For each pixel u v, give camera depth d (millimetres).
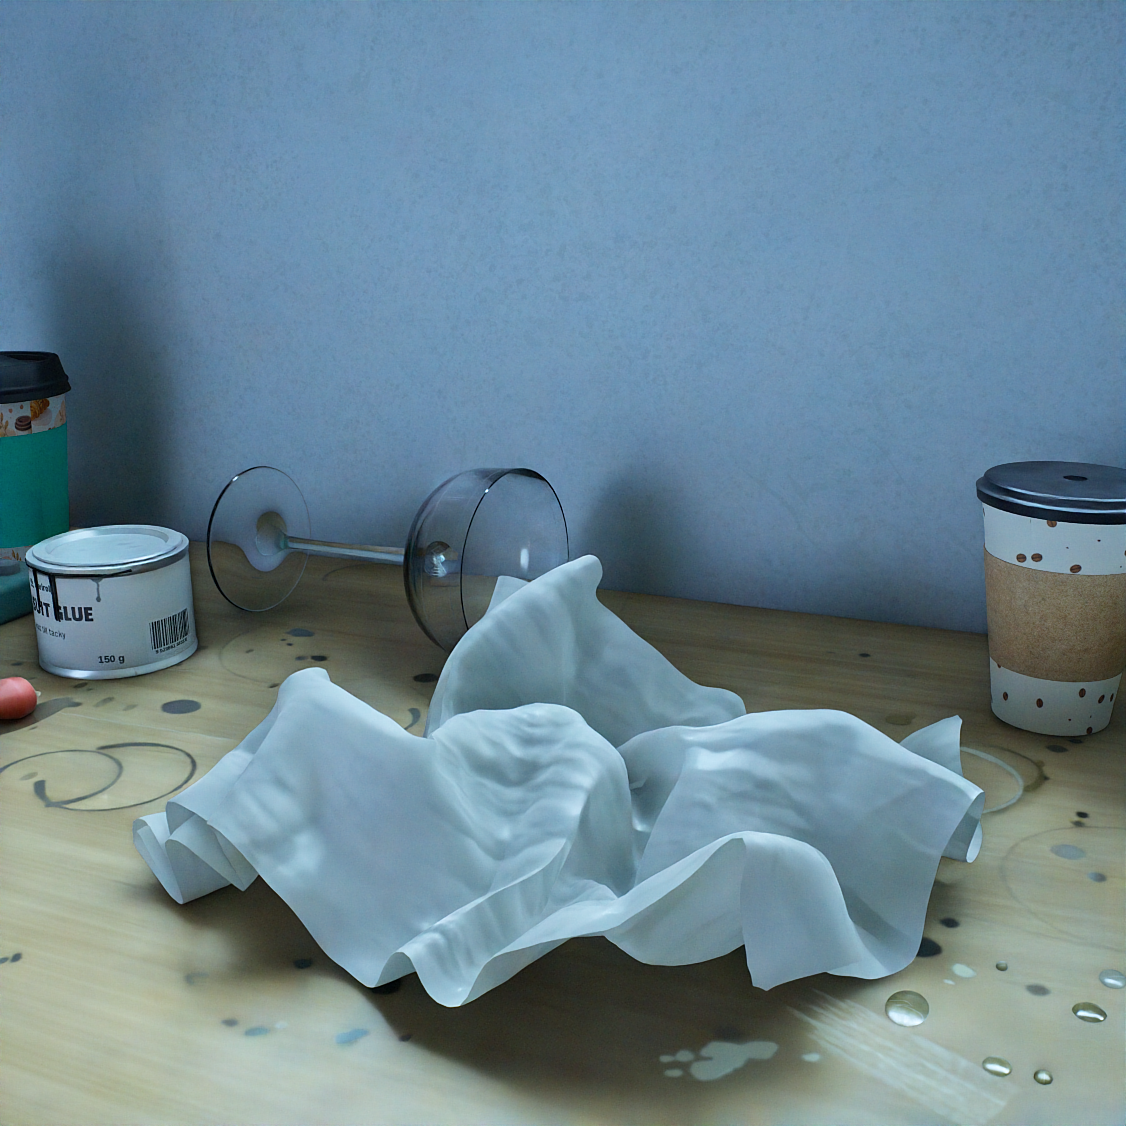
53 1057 370
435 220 773
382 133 771
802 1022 386
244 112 803
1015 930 431
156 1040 378
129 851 486
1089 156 632
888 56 655
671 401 748
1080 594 550
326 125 784
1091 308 650
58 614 645
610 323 749
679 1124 344
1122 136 624
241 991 402
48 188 875
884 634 712
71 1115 346
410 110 761
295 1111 349
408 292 793
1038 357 666
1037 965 412
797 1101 352
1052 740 577
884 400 702
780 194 694
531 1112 349
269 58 786
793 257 700
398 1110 350
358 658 681
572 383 768
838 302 698
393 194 779
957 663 669
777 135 686
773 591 755
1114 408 659
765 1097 354
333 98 777
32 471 809
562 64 720
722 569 763
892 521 718
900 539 719
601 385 762
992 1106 348
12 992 400
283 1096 355
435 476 820
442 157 761
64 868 474
